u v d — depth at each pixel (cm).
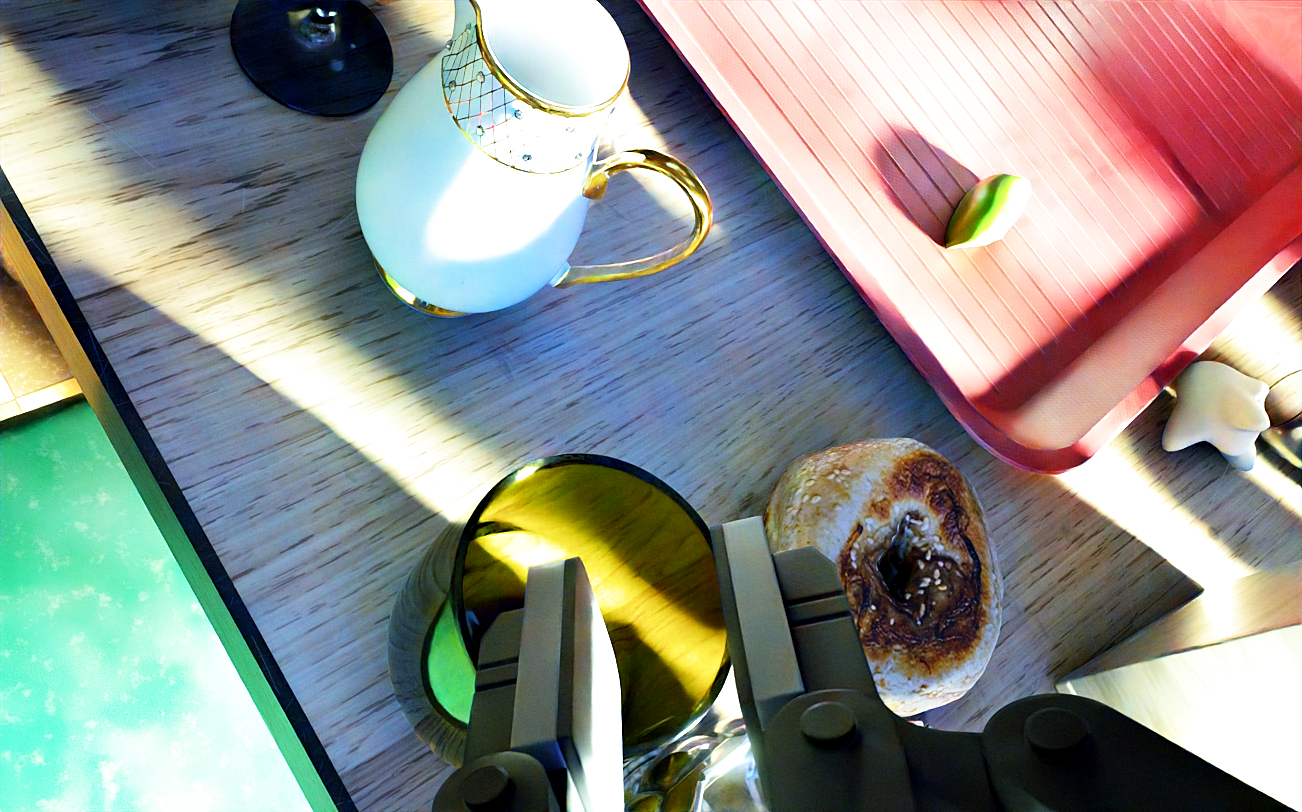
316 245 38.3
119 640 59.0
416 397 37.7
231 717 59.7
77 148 36.4
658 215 44.1
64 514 60.2
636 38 46.8
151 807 56.9
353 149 40.1
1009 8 56.1
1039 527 45.7
